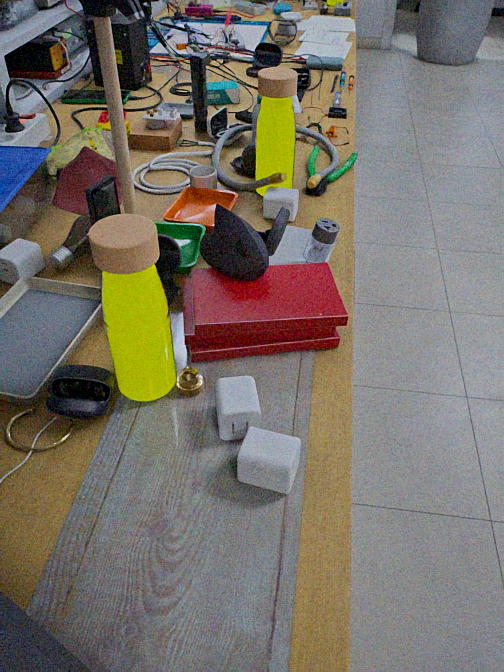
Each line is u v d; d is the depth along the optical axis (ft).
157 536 1.626
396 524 4.369
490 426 5.113
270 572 1.548
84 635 1.421
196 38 5.671
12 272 2.484
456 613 3.867
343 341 2.272
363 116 10.910
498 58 13.952
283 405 2.008
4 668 1.280
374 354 5.823
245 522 1.661
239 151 3.664
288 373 2.130
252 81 4.741
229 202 3.111
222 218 2.268
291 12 6.478
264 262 2.253
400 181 8.818
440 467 4.772
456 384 5.508
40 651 1.306
